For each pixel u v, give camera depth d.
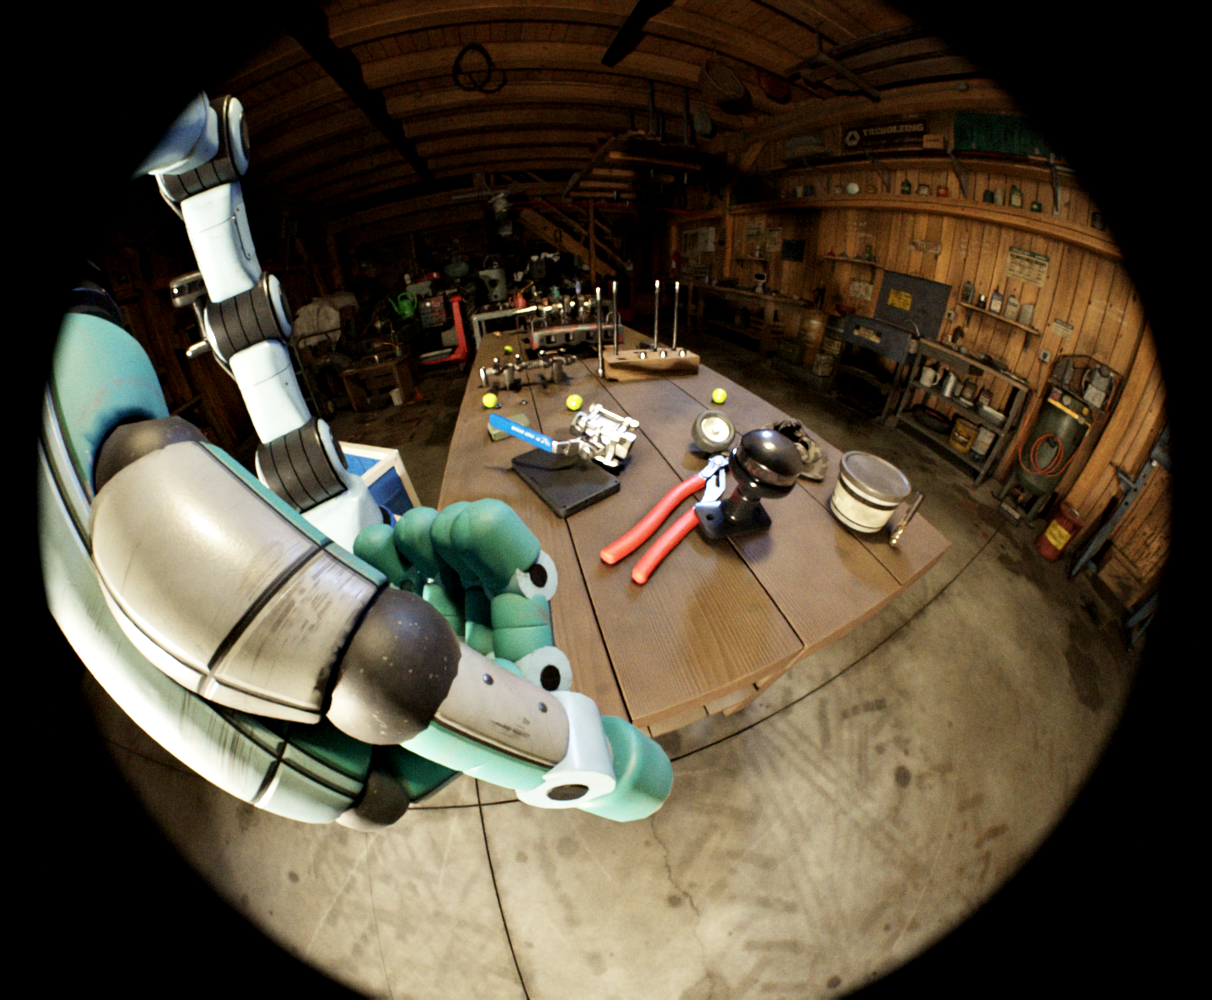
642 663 0.219
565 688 0.084
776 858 0.438
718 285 4.430
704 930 0.311
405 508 0.771
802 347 3.080
